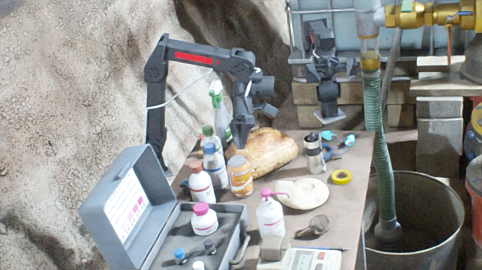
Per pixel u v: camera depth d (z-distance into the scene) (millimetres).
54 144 2161
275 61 4011
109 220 1369
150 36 2948
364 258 1969
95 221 1380
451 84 2643
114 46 2603
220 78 3363
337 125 3462
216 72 3360
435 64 2827
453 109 2625
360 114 3533
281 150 1812
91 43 2452
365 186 1710
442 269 2177
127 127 2546
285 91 3863
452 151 2722
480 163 2234
